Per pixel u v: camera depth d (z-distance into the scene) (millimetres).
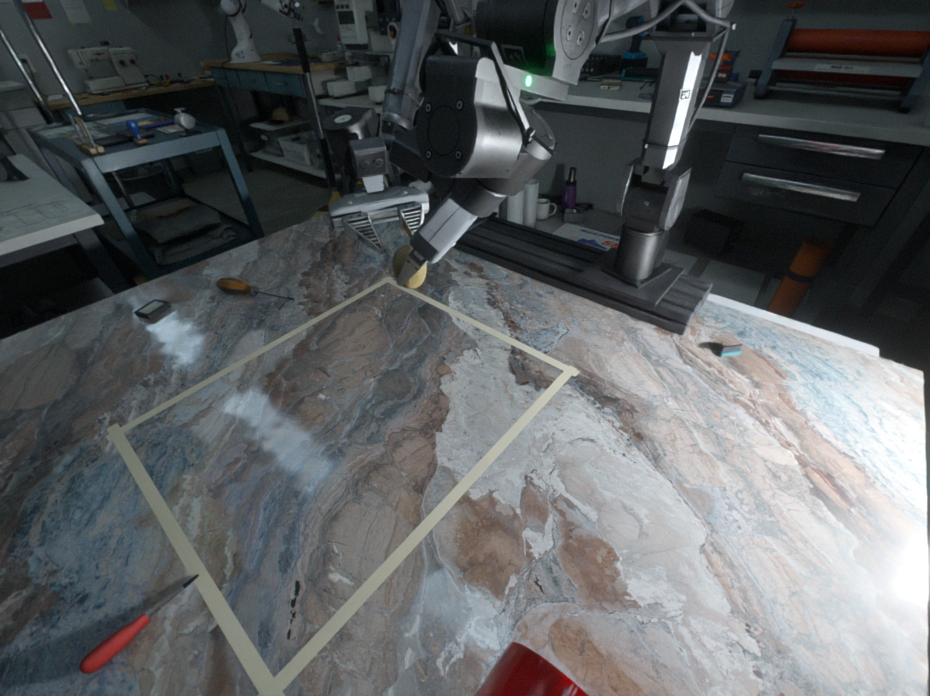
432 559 390
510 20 275
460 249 876
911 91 1116
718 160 1976
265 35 3702
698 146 2000
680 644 332
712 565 378
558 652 331
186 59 3707
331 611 358
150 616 354
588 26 283
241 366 612
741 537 397
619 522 413
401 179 3091
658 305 637
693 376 569
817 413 512
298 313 716
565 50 276
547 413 526
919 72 1060
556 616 350
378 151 506
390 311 712
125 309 742
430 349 630
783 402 527
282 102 3946
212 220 1440
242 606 363
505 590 368
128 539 412
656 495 434
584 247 792
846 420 502
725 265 1840
